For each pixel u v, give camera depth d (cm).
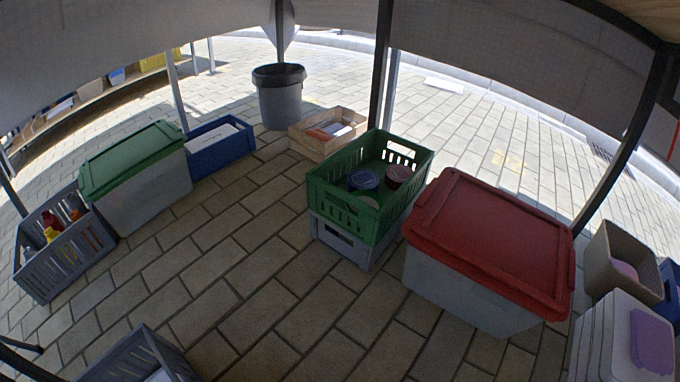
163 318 48.8
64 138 117.1
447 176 63.2
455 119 141.8
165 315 49.5
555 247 45.7
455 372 45.2
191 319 50.3
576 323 48.3
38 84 39.2
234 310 54.5
